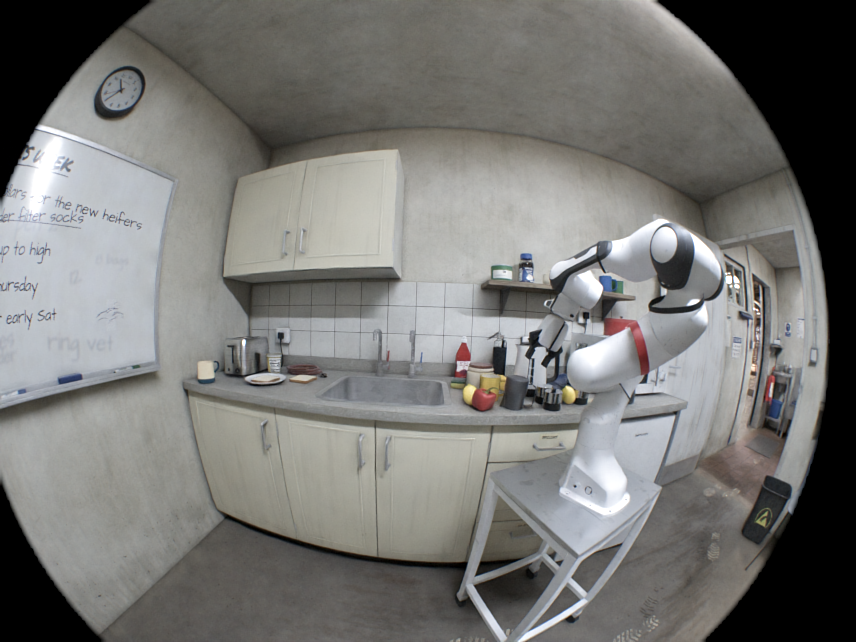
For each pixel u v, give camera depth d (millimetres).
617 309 1256
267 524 991
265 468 950
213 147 888
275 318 1487
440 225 1348
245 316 1467
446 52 657
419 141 1310
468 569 701
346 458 899
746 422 1269
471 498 862
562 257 1284
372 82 887
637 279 435
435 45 617
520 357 1049
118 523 399
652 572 502
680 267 247
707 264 218
